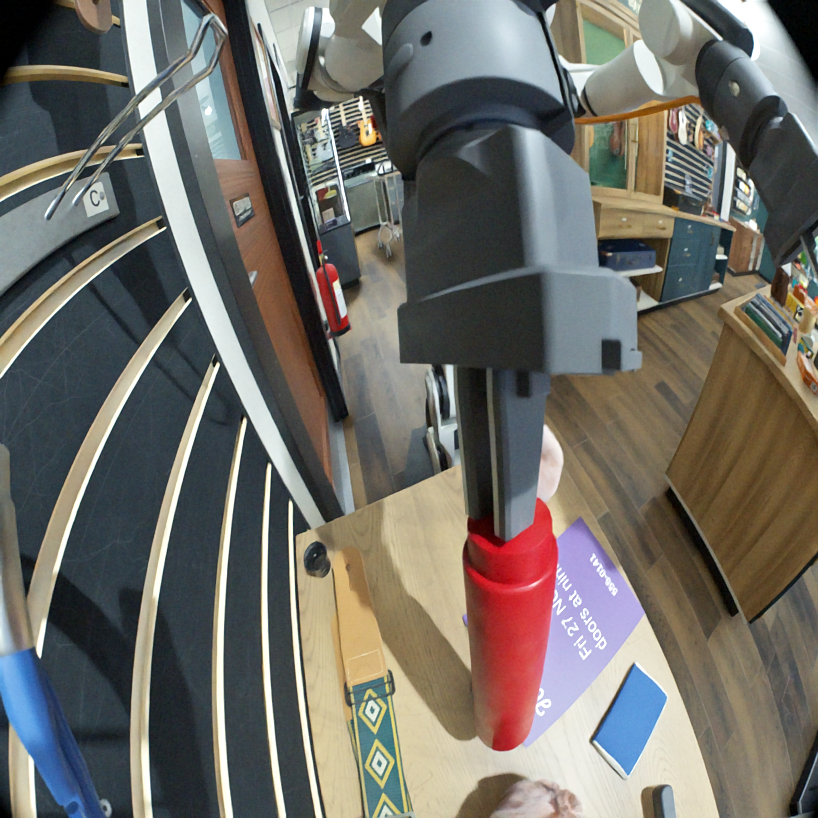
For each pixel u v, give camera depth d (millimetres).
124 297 139
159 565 147
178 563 166
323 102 389
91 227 89
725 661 554
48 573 56
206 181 288
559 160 66
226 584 223
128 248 150
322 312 1888
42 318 62
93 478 98
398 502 437
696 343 1691
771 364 373
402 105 77
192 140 237
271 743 198
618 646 250
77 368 90
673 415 1348
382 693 277
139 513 136
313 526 611
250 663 217
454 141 79
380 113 420
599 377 1660
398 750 236
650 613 839
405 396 1874
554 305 67
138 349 157
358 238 4726
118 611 96
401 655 311
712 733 429
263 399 485
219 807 110
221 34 63
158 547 160
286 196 1082
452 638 313
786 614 411
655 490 1130
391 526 416
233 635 208
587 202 77
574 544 339
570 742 212
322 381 1664
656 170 1380
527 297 72
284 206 1099
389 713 263
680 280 1820
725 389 625
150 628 120
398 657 310
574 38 796
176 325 217
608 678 236
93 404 104
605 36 875
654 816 118
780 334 335
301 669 313
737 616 615
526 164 64
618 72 165
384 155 4428
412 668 300
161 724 95
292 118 1983
